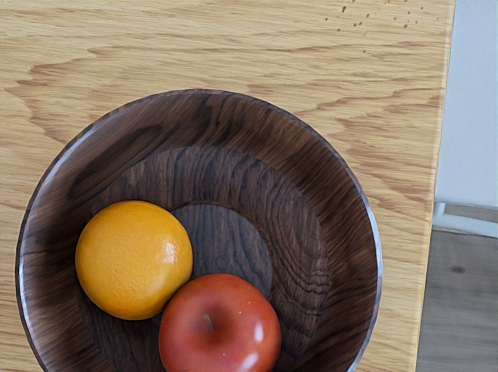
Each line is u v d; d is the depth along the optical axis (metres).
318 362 0.738
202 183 0.774
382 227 0.785
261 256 0.777
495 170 1.089
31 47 0.796
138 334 0.766
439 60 0.794
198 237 0.778
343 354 0.715
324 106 0.792
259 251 0.777
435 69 0.794
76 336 0.747
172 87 0.793
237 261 0.777
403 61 0.794
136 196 0.770
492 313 1.527
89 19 0.797
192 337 0.705
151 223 0.716
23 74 0.794
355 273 0.733
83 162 0.732
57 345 0.724
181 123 0.746
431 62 0.794
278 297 0.771
